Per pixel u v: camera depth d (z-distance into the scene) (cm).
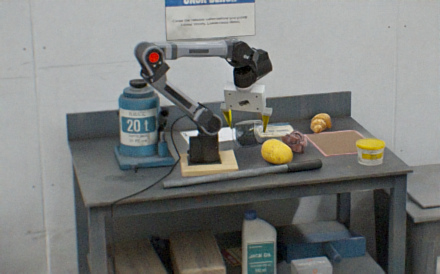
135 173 311.5
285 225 371.1
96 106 344.2
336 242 342.5
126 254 325.9
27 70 334.6
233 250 349.4
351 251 344.7
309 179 307.8
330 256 332.7
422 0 369.7
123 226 357.7
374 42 368.3
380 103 375.1
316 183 311.2
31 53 333.6
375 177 316.6
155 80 298.8
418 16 370.8
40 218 348.2
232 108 324.9
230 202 304.4
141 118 315.2
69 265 355.5
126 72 344.3
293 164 312.6
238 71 314.6
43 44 334.0
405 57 373.4
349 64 367.6
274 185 304.5
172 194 295.8
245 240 324.1
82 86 341.2
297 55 360.8
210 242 334.8
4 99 334.8
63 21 334.0
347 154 329.3
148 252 327.3
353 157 326.6
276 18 355.1
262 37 355.3
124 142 318.6
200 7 345.8
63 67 337.7
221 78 354.7
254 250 324.9
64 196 348.8
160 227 361.8
